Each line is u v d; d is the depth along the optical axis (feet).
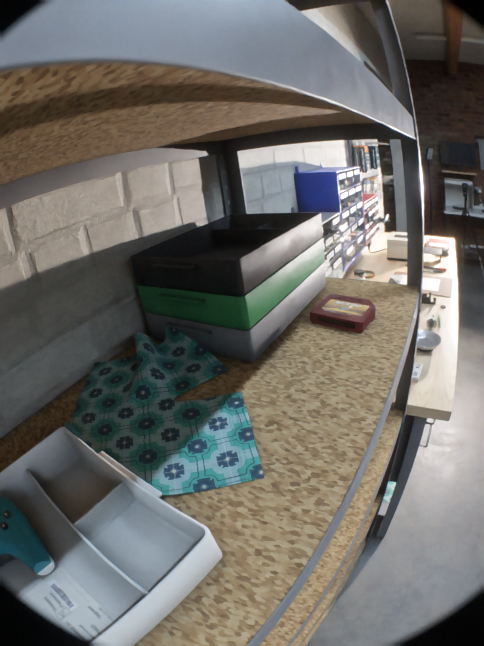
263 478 0.988
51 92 0.354
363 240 4.386
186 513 0.886
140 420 1.306
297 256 1.854
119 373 1.652
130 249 1.887
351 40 5.398
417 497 4.324
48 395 1.501
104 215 1.694
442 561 3.058
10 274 1.268
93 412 1.375
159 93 0.580
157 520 0.840
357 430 1.106
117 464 0.910
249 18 0.219
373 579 3.207
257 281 1.525
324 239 3.317
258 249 1.501
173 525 0.811
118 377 1.618
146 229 1.958
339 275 3.566
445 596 2.469
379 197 7.187
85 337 1.689
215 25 0.188
